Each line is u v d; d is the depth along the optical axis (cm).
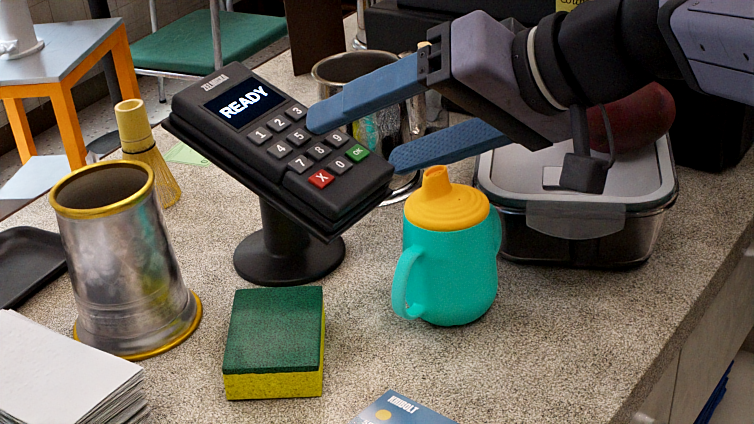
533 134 70.9
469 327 76.2
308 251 85.5
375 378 73.2
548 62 62.2
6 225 100.3
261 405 72.8
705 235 81.2
